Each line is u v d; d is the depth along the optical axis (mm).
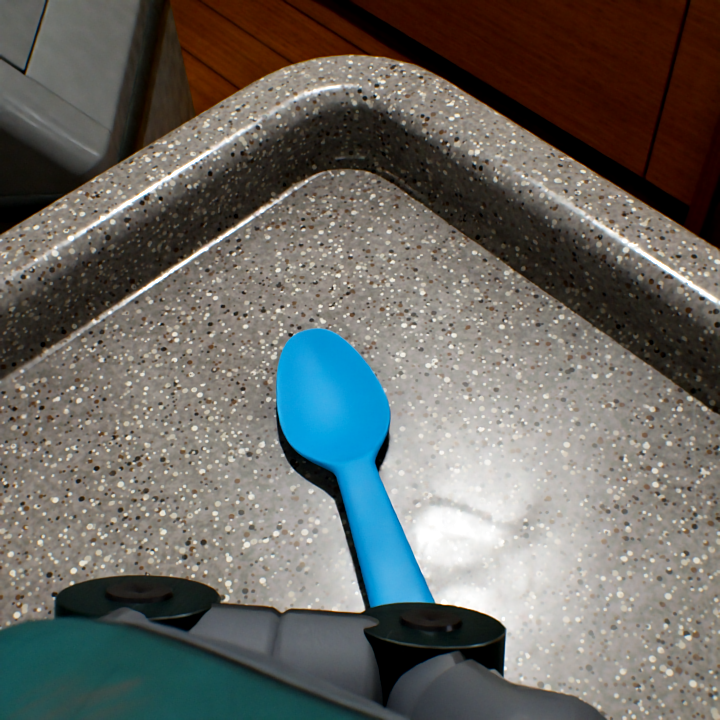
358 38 1914
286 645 93
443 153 356
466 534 296
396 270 357
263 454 316
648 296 317
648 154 1516
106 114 816
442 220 370
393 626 96
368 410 317
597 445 311
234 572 293
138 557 297
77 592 100
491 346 336
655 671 270
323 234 369
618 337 335
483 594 285
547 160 343
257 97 370
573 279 341
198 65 1891
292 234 370
